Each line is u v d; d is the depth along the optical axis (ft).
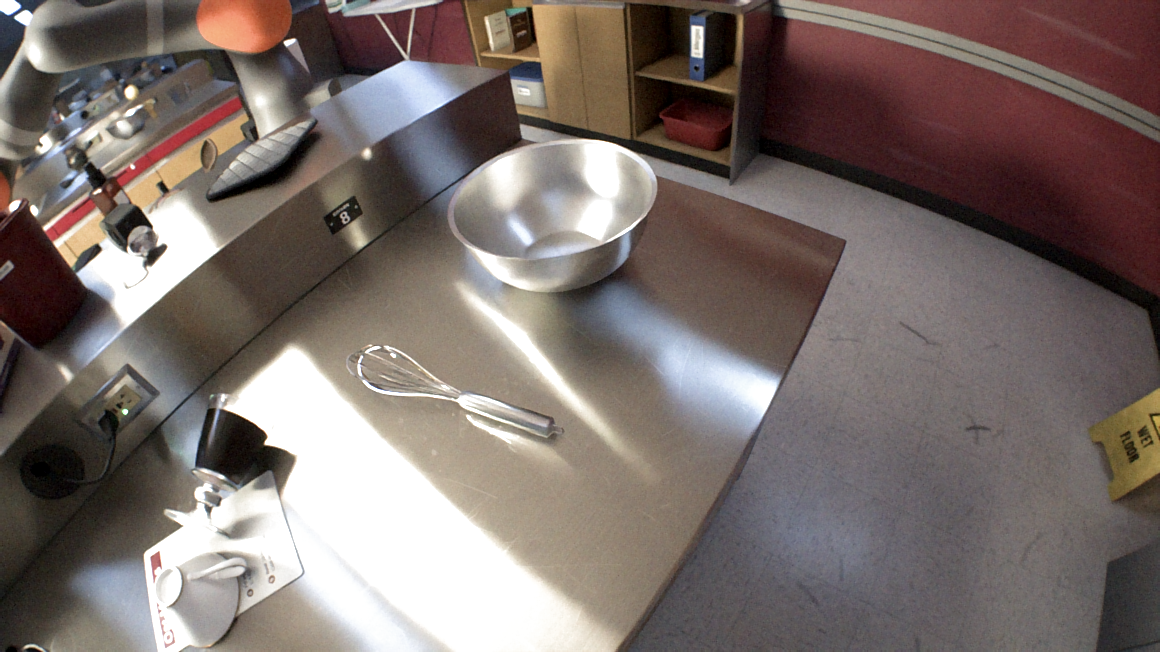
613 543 1.238
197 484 1.409
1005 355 4.689
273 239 1.861
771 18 6.280
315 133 2.363
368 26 12.785
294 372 1.772
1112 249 4.783
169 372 1.600
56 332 1.399
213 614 1.012
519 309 1.903
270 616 1.089
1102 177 4.409
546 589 1.160
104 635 0.944
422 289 2.045
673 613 3.443
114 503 1.328
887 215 6.730
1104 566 2.743
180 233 1.820
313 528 1.302
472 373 1.700
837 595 3.327
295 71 2.909
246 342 1.907
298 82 2.912
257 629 1.055
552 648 1.046
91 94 13.958
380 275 2.146
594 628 1.076
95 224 5.070
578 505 1.327
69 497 1.245
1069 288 5.253
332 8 12.236
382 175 2.233
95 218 5.042
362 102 2.600
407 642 1.060
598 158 2.096
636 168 1.951
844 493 3.958
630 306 1.858
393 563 1.224
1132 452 3.060
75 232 4.808
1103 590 2.595
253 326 1.916
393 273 2.146
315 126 2.448
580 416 1.539
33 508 1.089
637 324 1.791
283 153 2.022
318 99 3.032
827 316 5.467
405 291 2.048
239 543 1.247
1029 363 4.545
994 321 5.066
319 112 2.624
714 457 1.390
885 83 5.985
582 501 1.335
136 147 5.225
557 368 1.684
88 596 1.034
